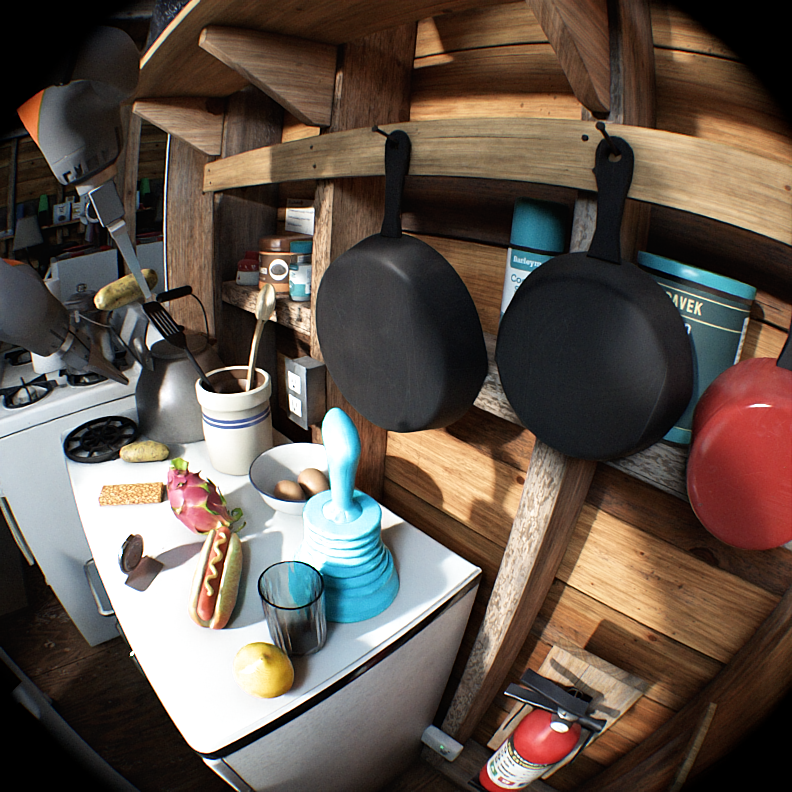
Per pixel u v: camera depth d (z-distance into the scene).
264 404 0.699
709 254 0.386
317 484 0.650
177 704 0.324
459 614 0.569
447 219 0.637
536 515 0.486
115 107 0.326
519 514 0.504
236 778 0.333
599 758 0.667
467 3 0.318
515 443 0.665
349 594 0.461
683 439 0.353
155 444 0.709
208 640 0.412
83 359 0.634
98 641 1.082
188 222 1.147
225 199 0.836
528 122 0.337
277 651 0.356
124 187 1.523
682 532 0.491
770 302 0.345
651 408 0.314
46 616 1.121
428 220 0.662
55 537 0.913
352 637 0.448
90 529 0.529
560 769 0.763
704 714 0.322
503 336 0.397
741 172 0.219
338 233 0.620
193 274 1.230
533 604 0.632
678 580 0.503
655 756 0.388
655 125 0.370
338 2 0.329
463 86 0.533
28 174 1.850
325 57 0.478
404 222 0.697
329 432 0.431
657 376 0.302
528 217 0.433
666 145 0.258
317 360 0.704
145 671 0.352
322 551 0.454
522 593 0.535
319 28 0.408
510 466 0.684
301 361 0.693
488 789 0.517
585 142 0.308
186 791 0.717
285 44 0.427
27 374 1.017
